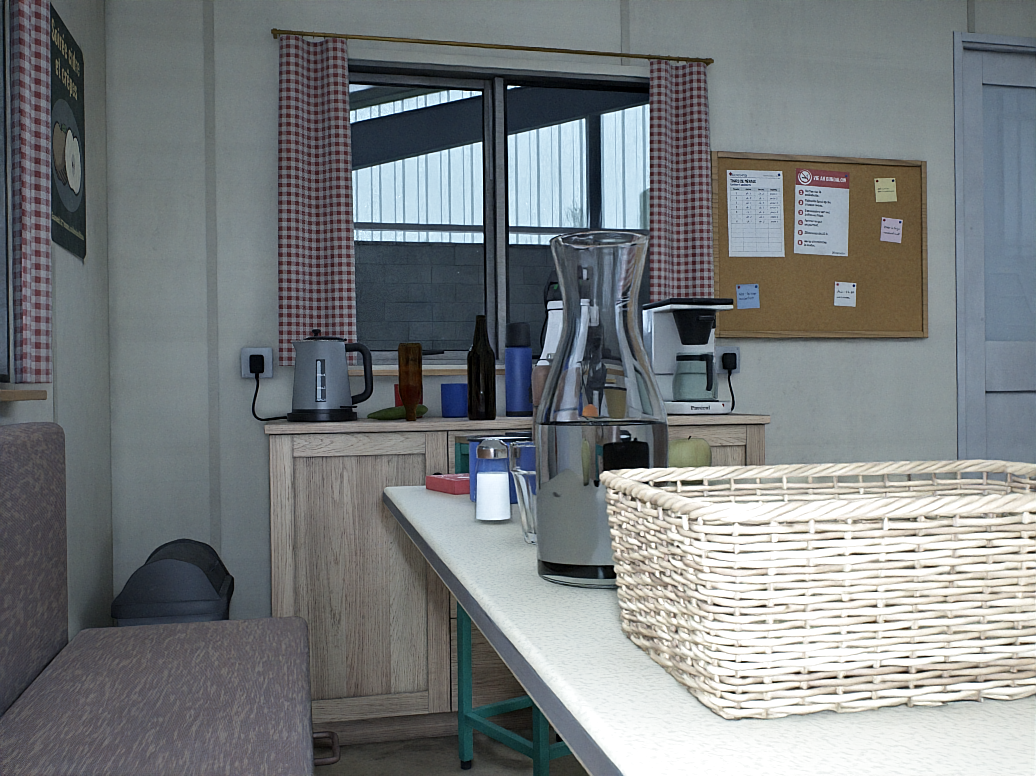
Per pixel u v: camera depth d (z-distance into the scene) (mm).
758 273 2999
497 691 2416
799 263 3029
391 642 2365
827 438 3071
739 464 2567
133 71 2607
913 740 375
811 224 3037
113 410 2600
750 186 2990
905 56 3127
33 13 1724
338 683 2337
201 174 2647
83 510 2256
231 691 1369
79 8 2280
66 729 1221
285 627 1737
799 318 3030
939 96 3156
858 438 3096
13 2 1666
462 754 2203
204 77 2645
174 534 2636
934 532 400
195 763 1105
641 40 2927
